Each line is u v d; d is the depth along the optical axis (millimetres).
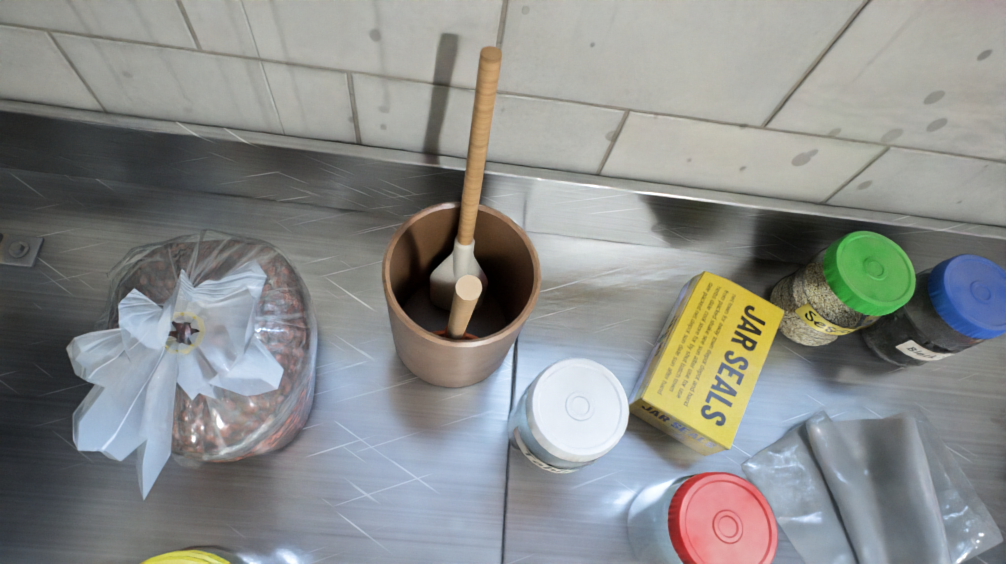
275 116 478
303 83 441
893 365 580
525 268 452
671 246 596
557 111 449
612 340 557
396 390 517
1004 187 494
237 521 466
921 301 539
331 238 563
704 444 501
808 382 563
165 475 472
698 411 493
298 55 415
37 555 442
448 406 517
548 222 571
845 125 440
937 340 521
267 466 483
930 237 546
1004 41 363
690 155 485
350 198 557
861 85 403
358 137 498
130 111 485
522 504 494
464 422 513
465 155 507
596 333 557
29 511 452
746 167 494
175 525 460
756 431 539
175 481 471
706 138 465
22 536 446
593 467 511
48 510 454
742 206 522
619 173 515
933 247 562
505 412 521
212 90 455
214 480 475
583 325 559
